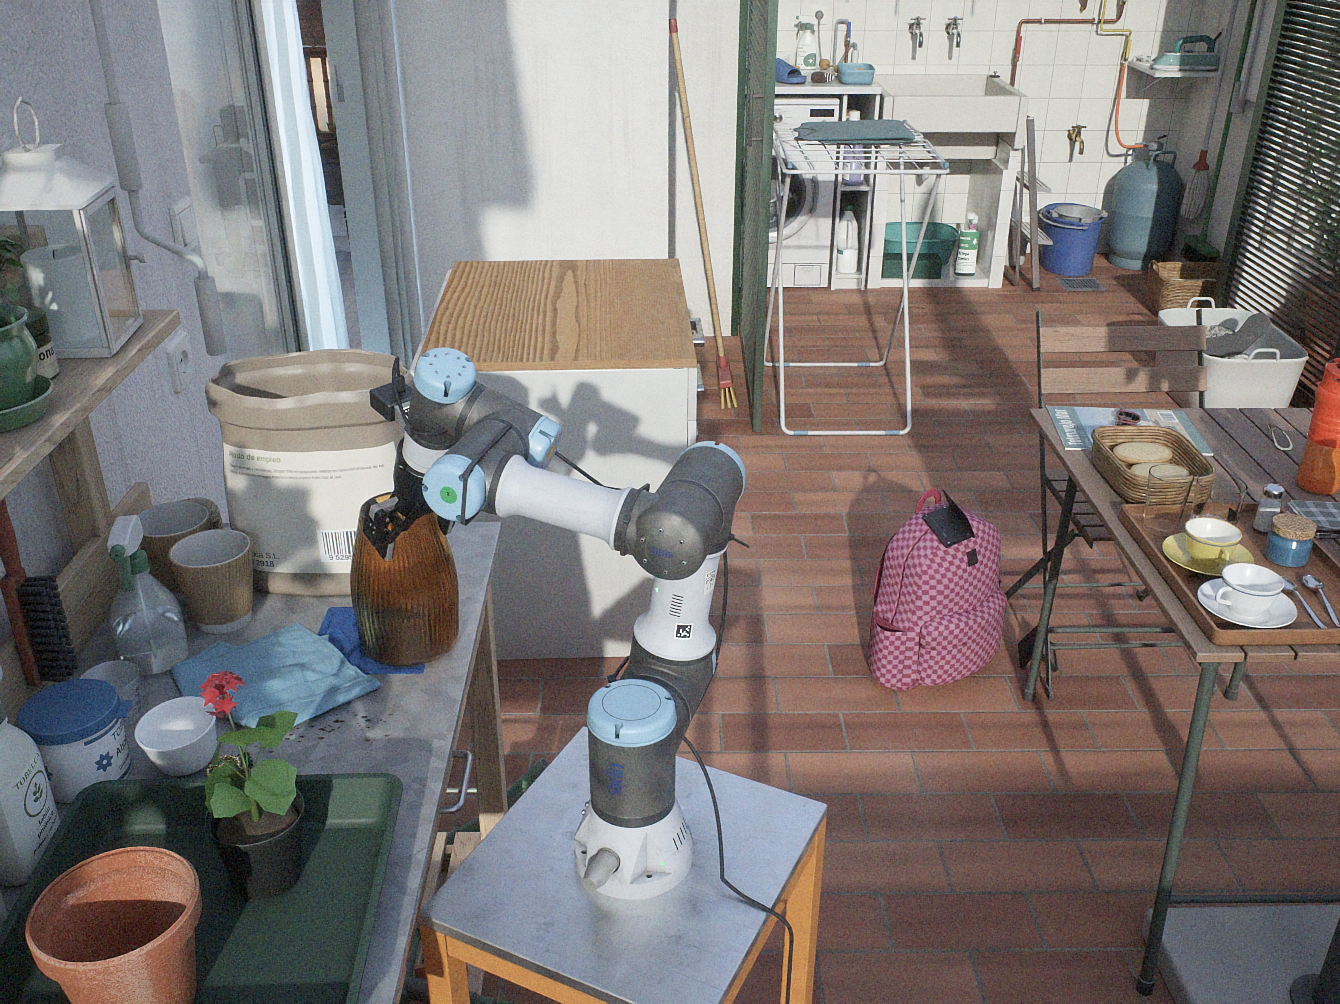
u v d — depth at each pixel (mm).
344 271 5872
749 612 3221
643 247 4116
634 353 2712
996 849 2452
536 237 4097
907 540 2811
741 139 4718
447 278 3267
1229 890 2356
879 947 2231
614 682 1271
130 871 1093
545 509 1170
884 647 2845
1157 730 2788
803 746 2735
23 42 1562
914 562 2779
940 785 2621
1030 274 5850
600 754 1230
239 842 1161
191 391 2126
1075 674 2979
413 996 1820
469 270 3260
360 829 1283
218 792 1125
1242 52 5150
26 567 1566
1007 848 2454
